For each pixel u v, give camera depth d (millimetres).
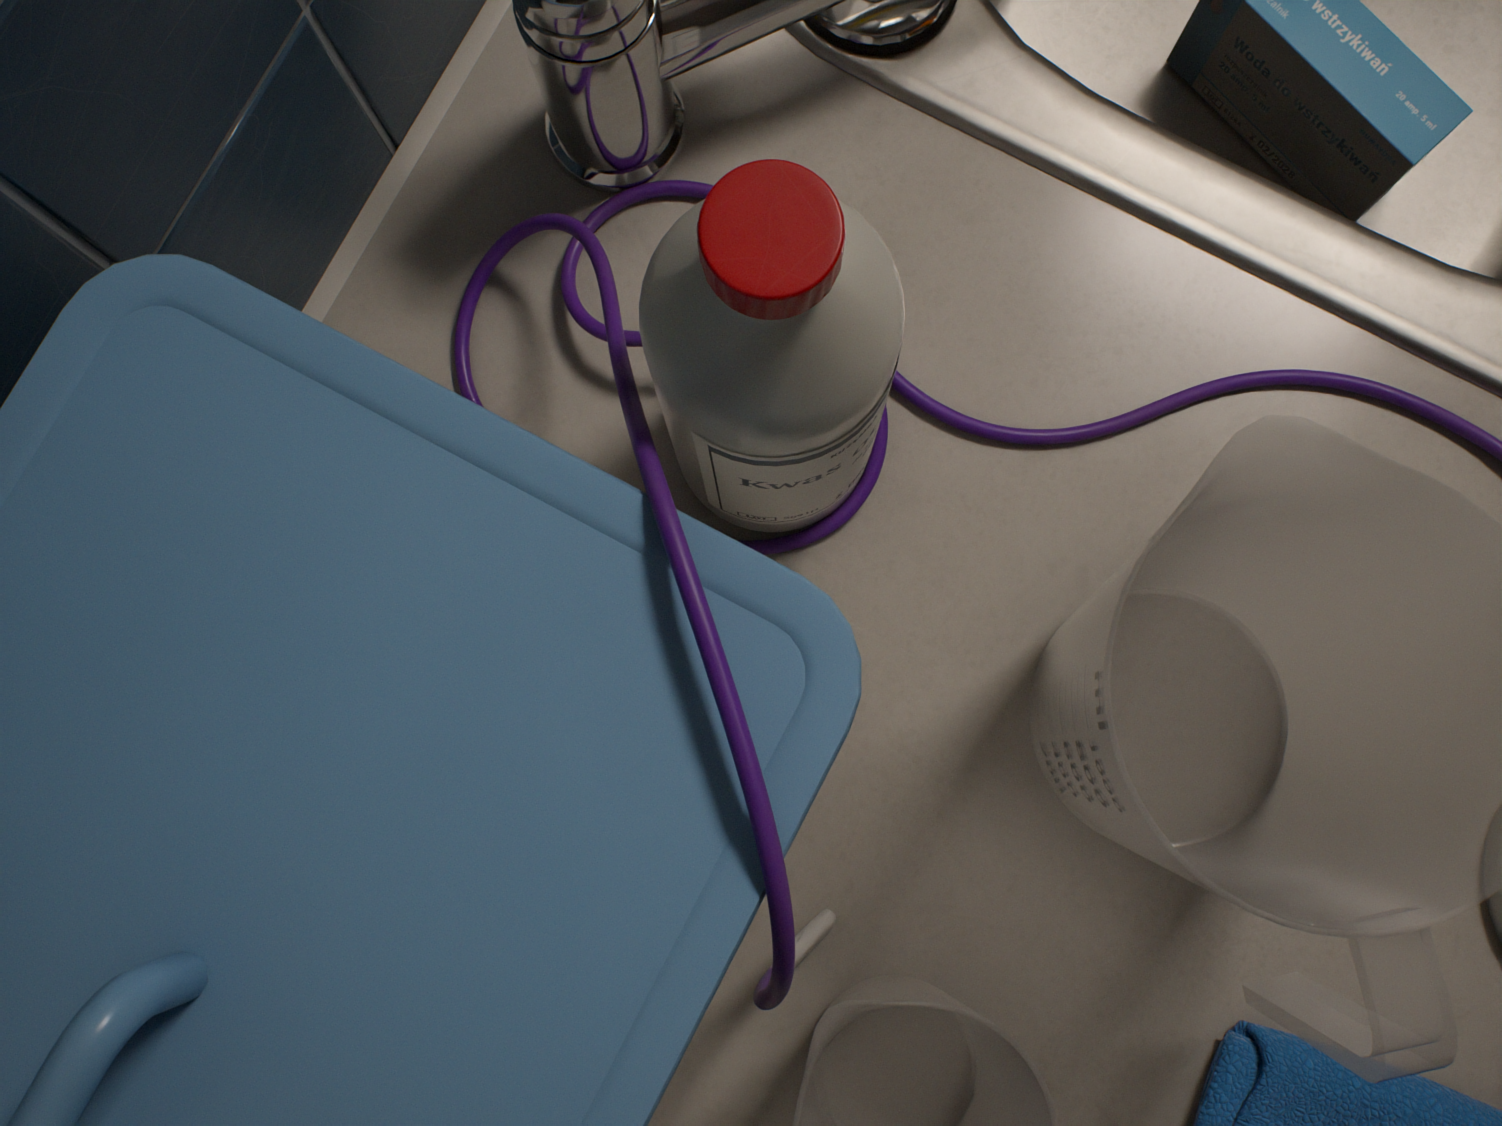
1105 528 482
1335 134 633
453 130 506
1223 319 493
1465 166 688
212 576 328
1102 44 701
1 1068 311
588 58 416
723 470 391
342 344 335
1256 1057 447
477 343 494
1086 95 505
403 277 498
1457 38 702
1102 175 498
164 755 321
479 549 328
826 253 298
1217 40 653
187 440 333
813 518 468
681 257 335
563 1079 310
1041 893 464
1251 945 460
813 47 508
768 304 300
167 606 327
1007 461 486
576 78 426
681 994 311
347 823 319
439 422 332
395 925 315
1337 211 672
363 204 495
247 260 440
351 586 327
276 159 428
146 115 360
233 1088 310
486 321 495
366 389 333
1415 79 611
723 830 318
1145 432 487
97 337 336
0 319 346
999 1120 453
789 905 314
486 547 328
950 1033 457
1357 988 458
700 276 326
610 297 423
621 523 328
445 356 493
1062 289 495
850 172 503
